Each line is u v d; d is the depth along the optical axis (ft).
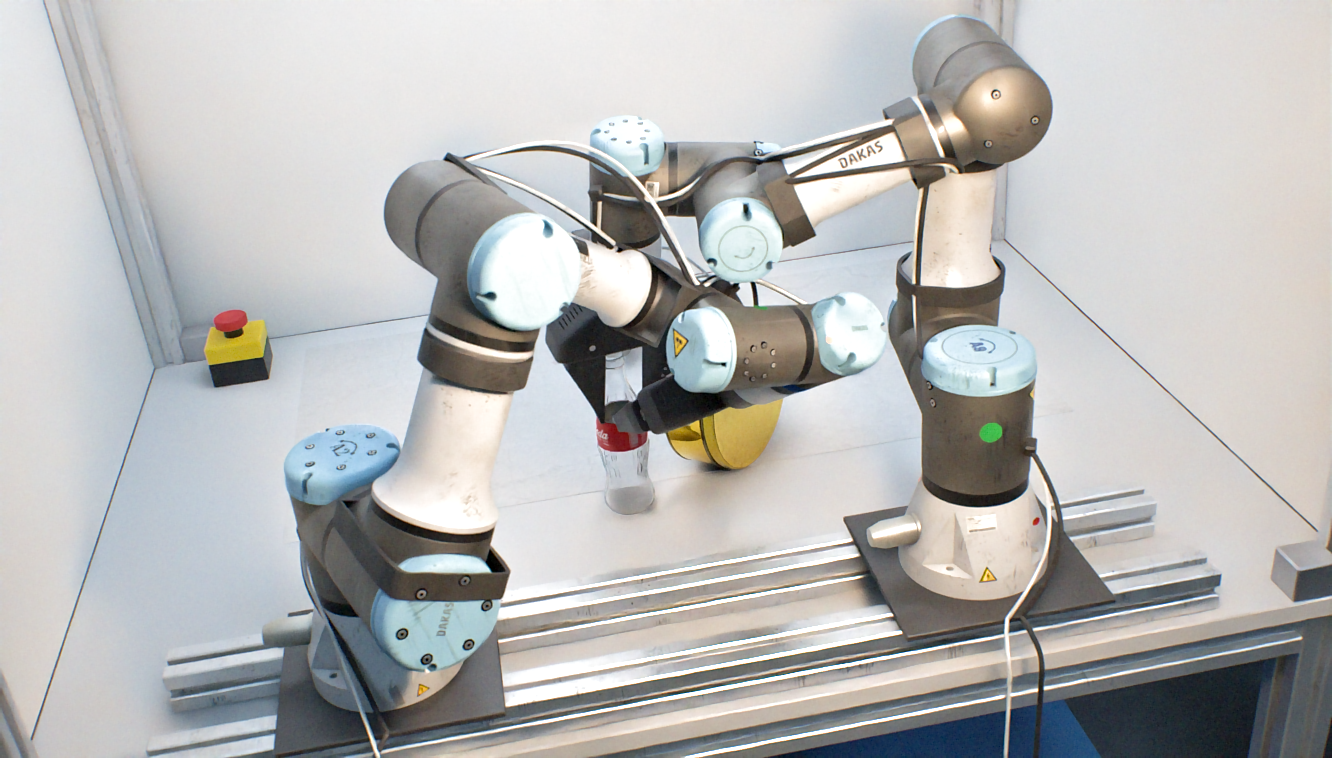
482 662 3.660
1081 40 5.123
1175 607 3.787
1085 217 5.331
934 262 3.780
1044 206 5.700
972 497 3.627
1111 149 5.024
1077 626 3.756
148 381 5.634
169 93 5.372
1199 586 3.766
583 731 3.611
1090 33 5.042
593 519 4.487
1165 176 4.663
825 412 4.962
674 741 3.685
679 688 3.638
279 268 5.790
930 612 3.682
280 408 5.356
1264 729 4.228
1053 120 5.479
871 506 4.415
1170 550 4.076
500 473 4.784
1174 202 4.631
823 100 5.862
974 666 3.707
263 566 4.411
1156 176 4.725
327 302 5.900
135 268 5.546
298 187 5.639
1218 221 4.373
